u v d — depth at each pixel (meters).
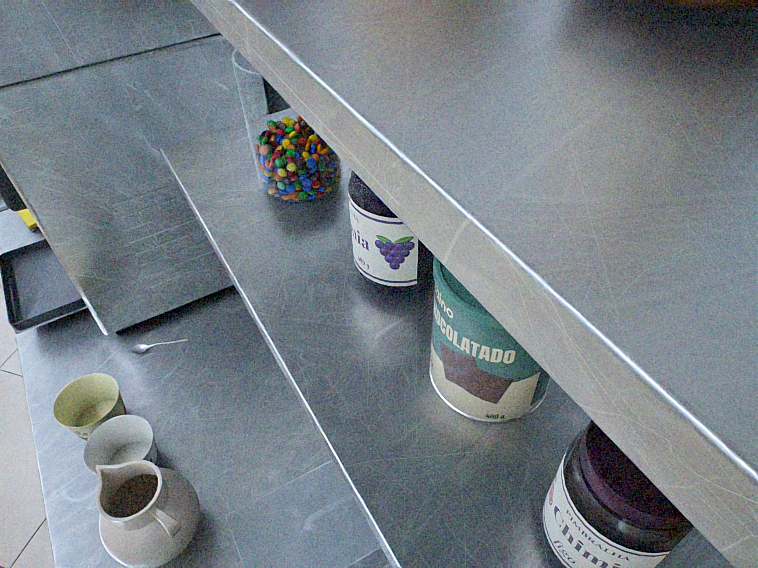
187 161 0.683
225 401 1.088
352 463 0.409
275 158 0.587
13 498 1.895
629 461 0.287
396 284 0.502
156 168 1.000
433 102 0.150
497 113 0.145
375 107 0.149
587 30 0.179
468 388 0.407
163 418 1.066
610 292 0.101
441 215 0.128
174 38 0.882
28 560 1.756
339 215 0.605
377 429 0.428
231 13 0.211
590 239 0.111
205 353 1.169
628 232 0.112
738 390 0.087
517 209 0.118
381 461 0.410
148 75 0.896
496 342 0.360
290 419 1.057
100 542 0.911
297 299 0.522
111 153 0.943
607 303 0.100
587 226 0.114
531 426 0.426
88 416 1.068
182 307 1.259
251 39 0.201
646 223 0.114
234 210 0.615
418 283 0.511
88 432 0.996
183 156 0.690
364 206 0.457
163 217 1.066
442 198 0.125
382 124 0.143
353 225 0.486
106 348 1.185
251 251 0.569
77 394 1.054
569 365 0.107
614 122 0.141
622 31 0.177
